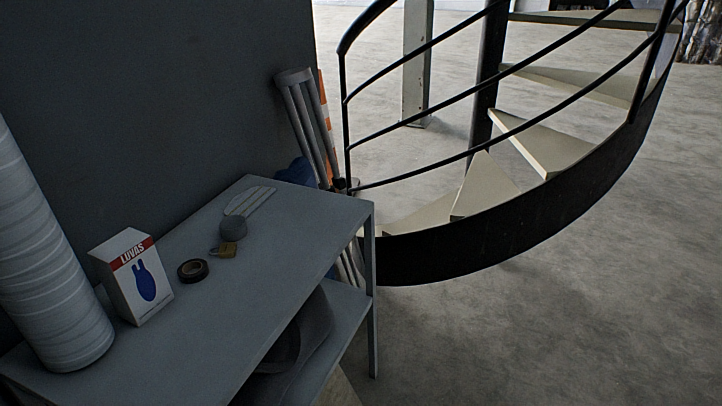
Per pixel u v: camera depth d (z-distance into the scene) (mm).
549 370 1559
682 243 2141
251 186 1227
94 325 717
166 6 930
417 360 1609
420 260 1615
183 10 973
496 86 1743
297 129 1406
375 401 1476
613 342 1655
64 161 798
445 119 3553
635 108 1279
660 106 3673
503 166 2853
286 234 1032
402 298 1876
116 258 726
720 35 4519
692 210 2376
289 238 1019
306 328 1084
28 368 733
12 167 559
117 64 854
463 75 4546
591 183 1380
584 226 2278
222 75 1128
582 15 1527
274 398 965
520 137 1535
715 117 3446
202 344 766
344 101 1628
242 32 1164
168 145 1012
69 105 785
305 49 1465
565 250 2118
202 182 1140
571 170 1322
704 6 4707
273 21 1277
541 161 1379
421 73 3209
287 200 1160
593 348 1634
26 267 602
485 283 1940
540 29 6324
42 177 768
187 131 1057
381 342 1682
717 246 2115
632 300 1833
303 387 1064
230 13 1109
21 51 698
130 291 766
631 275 1960
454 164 2894
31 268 607
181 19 973
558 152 1429
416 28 3053
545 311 1794
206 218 1097
